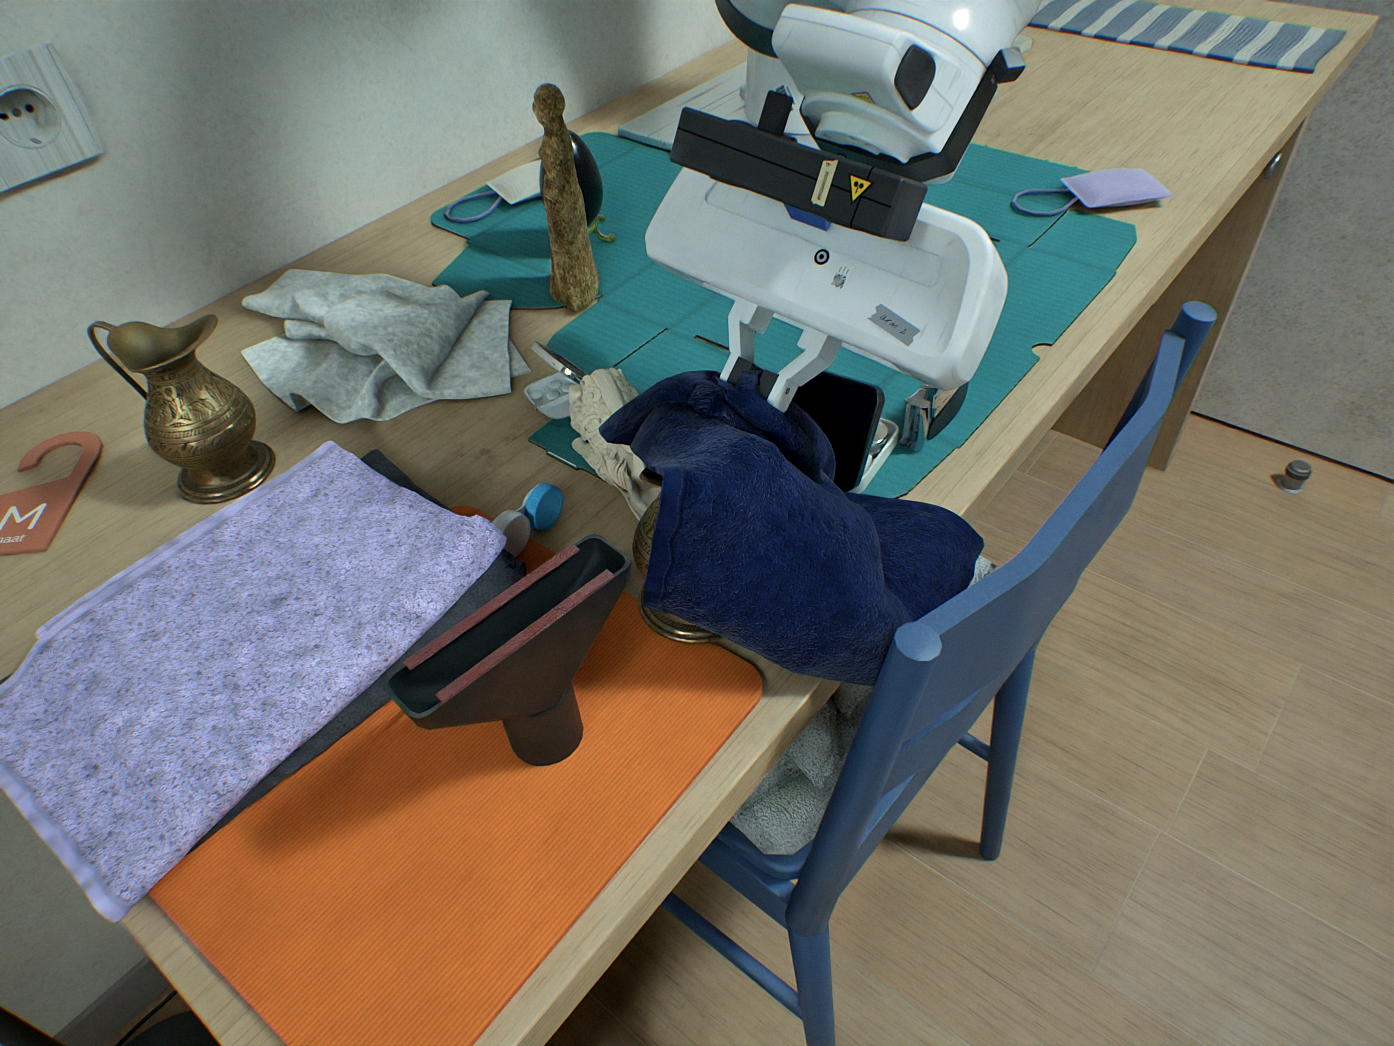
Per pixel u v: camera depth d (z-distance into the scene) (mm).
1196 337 658
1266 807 1263
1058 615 1512
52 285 757
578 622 452
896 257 471
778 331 770
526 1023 411
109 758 486
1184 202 889
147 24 733
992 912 1186
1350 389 1628
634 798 480
